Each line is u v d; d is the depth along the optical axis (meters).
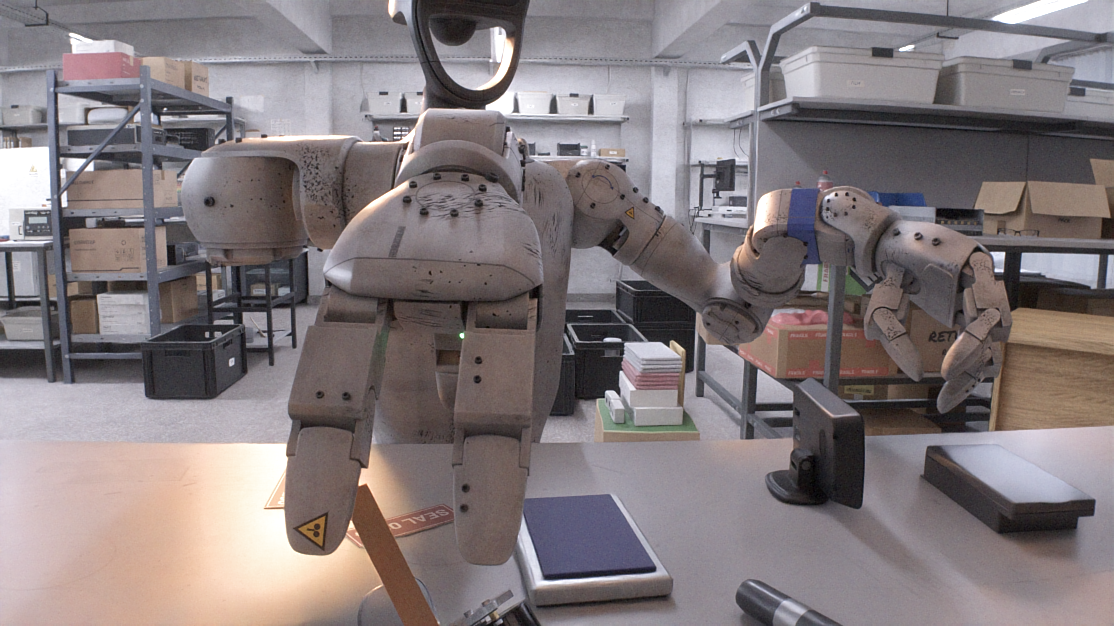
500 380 0.263
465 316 0.306
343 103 7.665
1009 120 3.055
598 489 0.506
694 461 0.561
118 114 4.220
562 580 0.358
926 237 0.549
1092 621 0.326
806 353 2.847
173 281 4.795
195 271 4.914
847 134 3.209
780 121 3.184
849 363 2.865
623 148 7.863
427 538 0.429
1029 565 0.386
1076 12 5.839
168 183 4.521
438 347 0.373
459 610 0.353
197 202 0.429
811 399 0.496
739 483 0.516
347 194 0.413
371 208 0.320
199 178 0.426
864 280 3.640
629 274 8.112
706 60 7.822
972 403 3.616
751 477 0.528
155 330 4.324
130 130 4.209
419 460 0.559
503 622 0.304
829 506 0.475
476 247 0.295
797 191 0.626
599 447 0.592
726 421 3.786
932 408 3.663
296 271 7.419
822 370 2.862
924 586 0.369
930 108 2.832
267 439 3.424
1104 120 2.881
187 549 0.405
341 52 7.586
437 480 0.519
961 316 0.572
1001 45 6.902
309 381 0.261
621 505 0.449
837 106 2.905
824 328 2.841
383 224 0.306
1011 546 0.409
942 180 3.265
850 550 0.413
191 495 0.481
